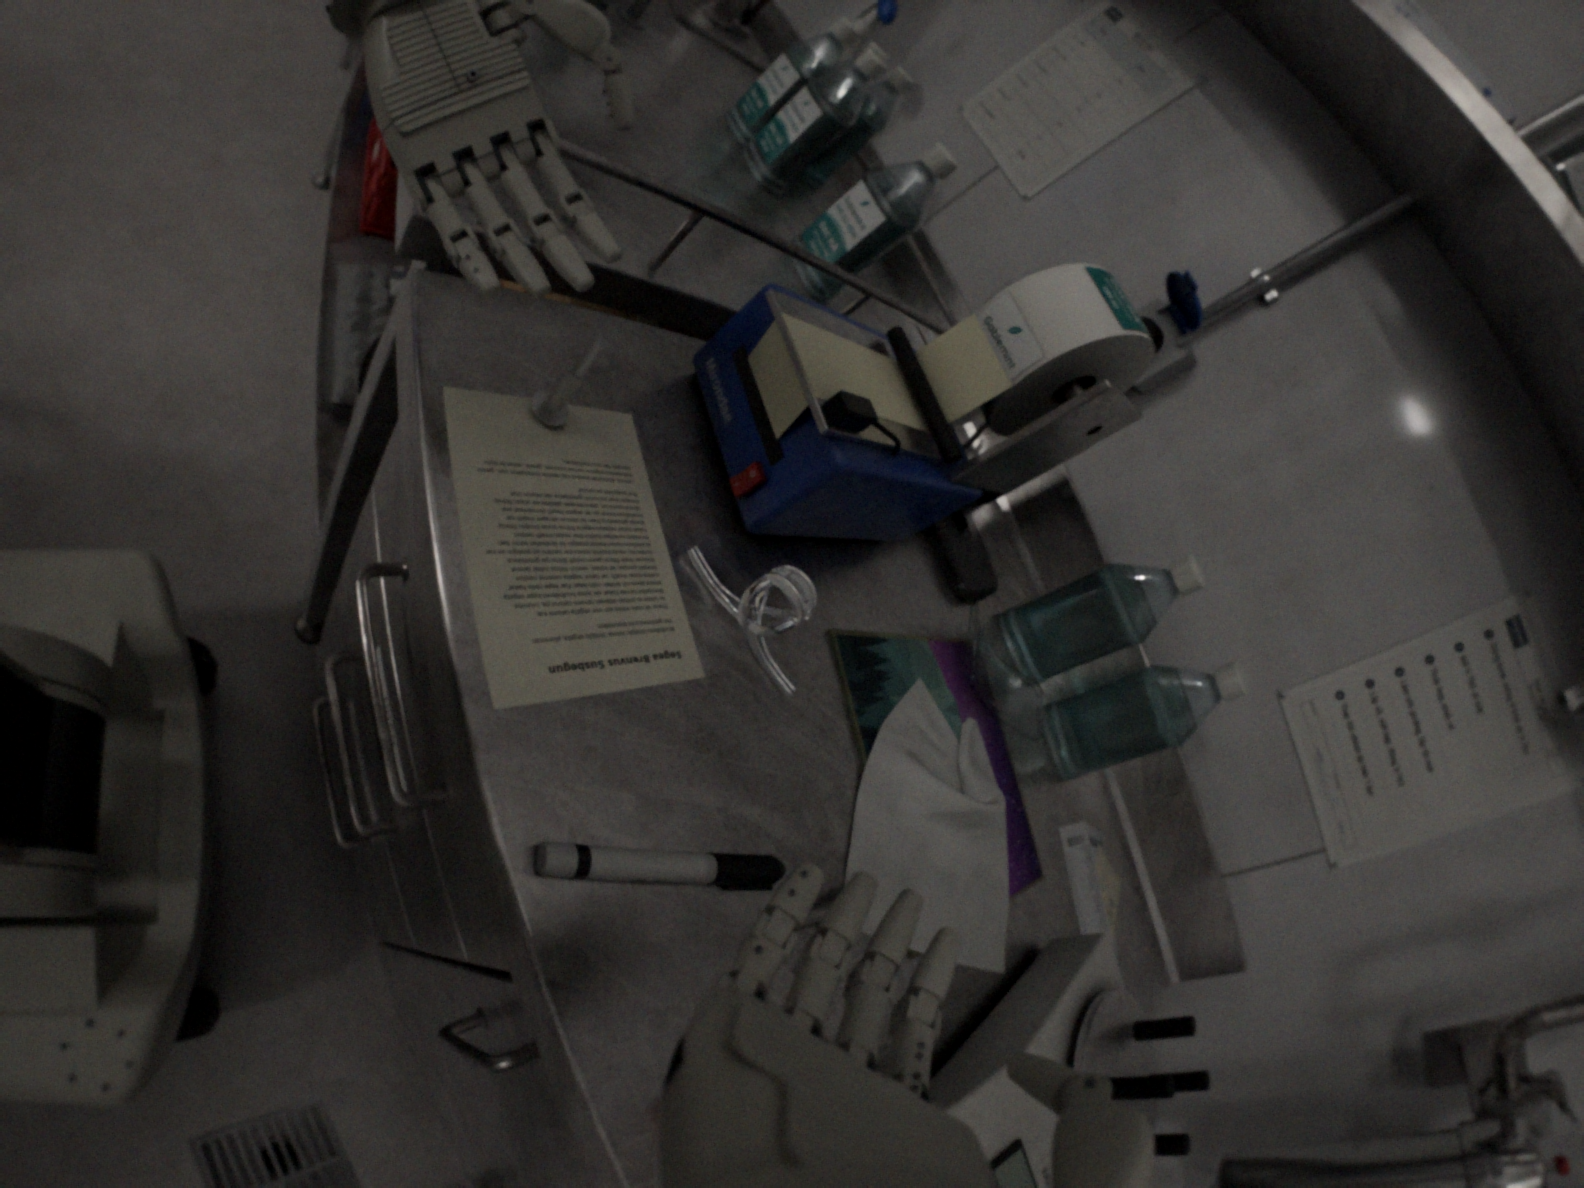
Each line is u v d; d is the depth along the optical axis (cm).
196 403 83.4
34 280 62.6
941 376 46.3
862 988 19.4
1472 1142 32.9
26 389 60.2
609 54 24.2
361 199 98.0
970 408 45.0
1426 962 51.7
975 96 84.8
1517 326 41.0
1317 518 62.0
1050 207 79.9
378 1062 69.9
